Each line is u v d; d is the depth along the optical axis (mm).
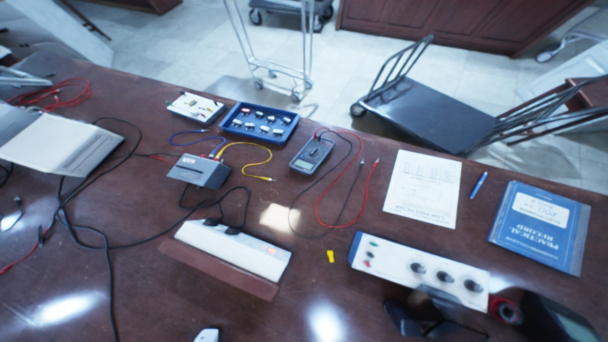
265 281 325
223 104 632
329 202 500
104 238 477
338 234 464
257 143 591
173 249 353
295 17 2431
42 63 822
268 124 617
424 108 1345
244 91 1892
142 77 752
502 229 441
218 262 340
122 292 431
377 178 523
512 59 1920
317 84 1889
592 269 410
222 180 518
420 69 1916
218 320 400
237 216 494
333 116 1704
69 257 469
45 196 544
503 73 1841
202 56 2166
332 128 603
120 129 640
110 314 410
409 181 512
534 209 457
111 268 451
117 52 2273
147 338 392
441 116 1308
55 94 731
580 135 1510
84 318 412
